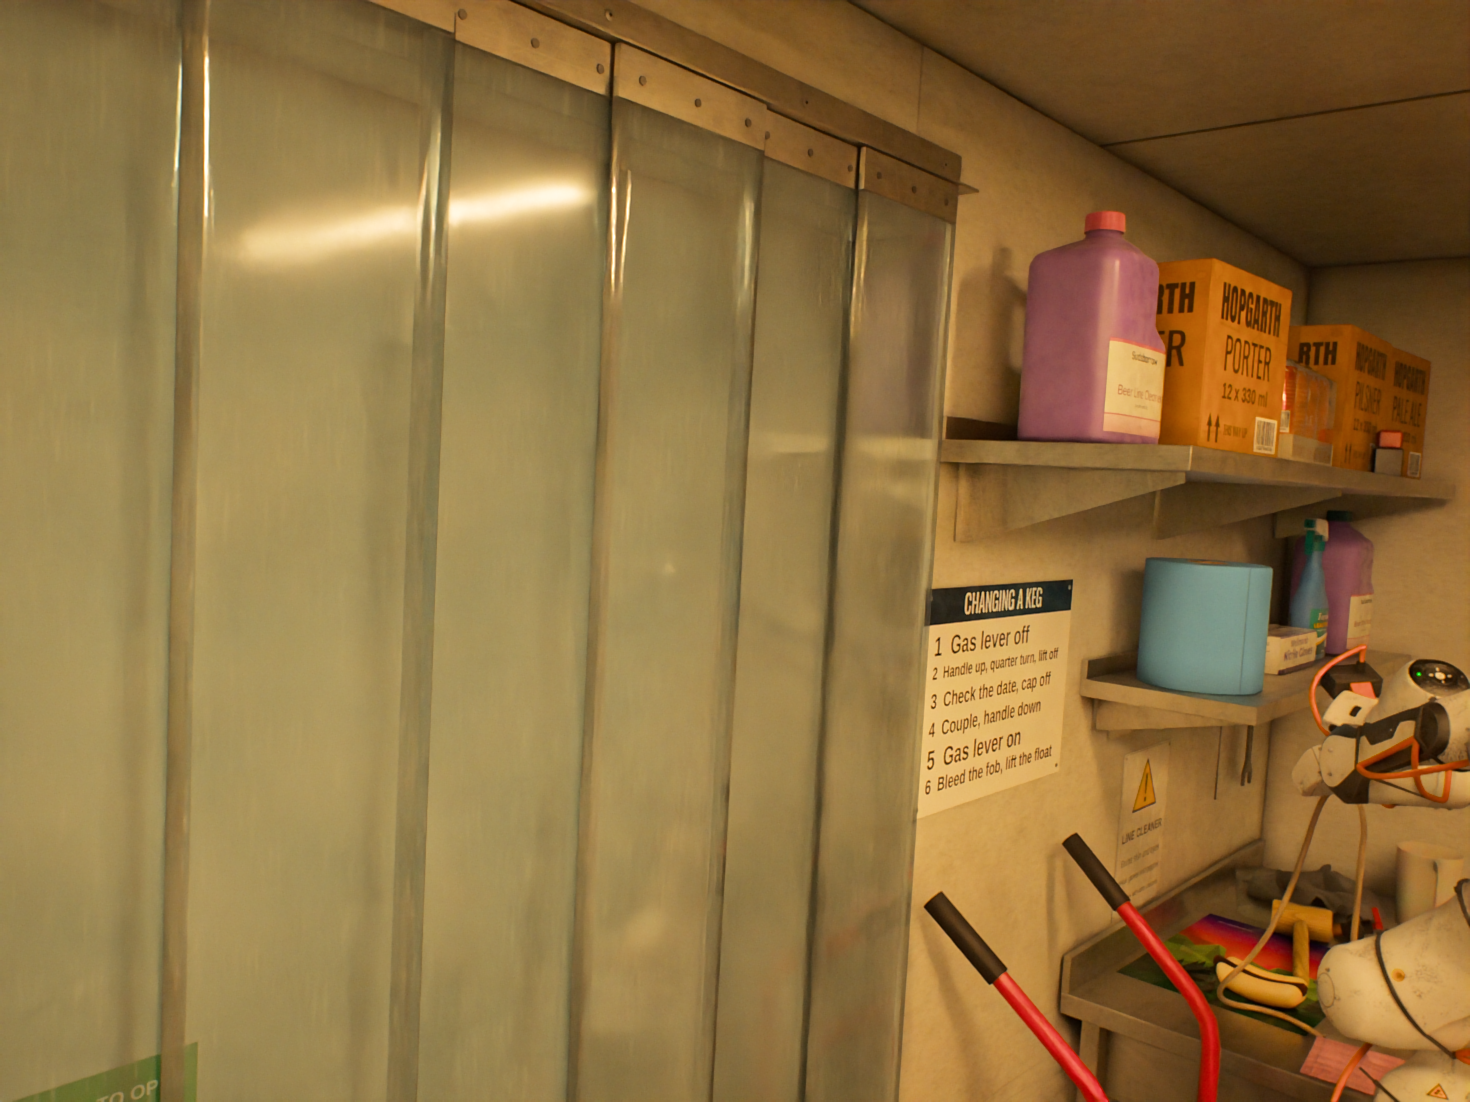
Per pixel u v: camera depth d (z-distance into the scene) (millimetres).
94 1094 866
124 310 835
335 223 949
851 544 1462
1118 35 1330
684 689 1309
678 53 1081
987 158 1517
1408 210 2031
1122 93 1521
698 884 1355
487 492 1085
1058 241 1681
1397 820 2464
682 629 1298
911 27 1340
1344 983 1229
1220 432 1531
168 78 844
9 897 812
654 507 1249
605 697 1219
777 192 1223
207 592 897
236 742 925
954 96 1446
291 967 978
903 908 1522
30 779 816
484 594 1092
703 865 1359
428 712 1057
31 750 815
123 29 819
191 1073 920
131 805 869
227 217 884
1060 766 1836
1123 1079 1886
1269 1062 1692
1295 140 1677
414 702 1045
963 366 1517
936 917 1488
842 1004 1483
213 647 905
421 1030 1082
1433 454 2409
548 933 1188
